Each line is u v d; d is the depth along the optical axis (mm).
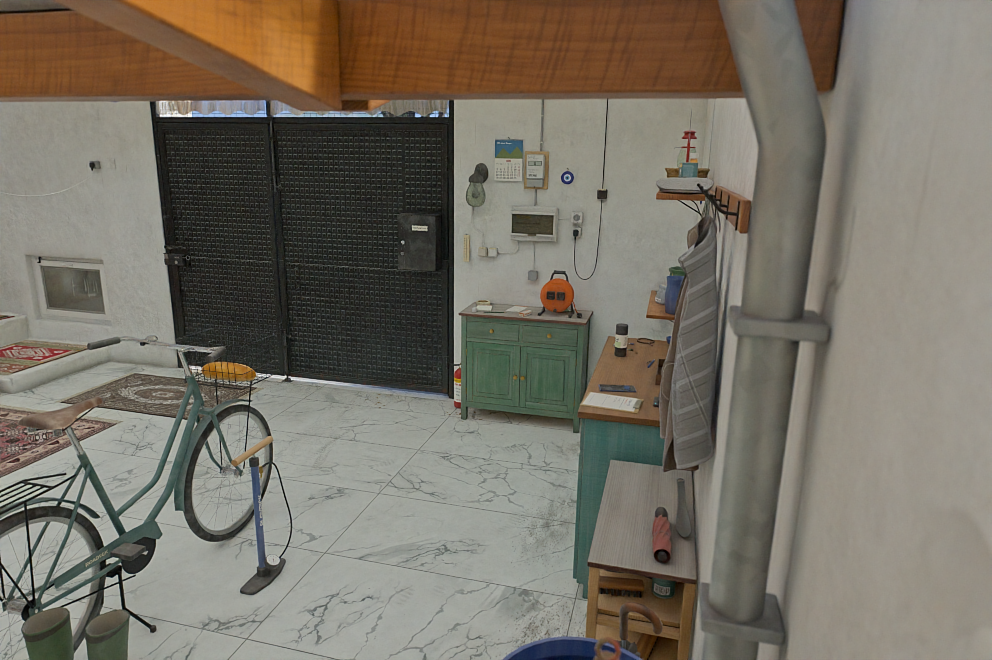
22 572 2135
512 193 4628
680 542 2035
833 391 599
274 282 5312
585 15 730
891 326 461
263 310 5413
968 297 347
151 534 2630
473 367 4626
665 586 2038
